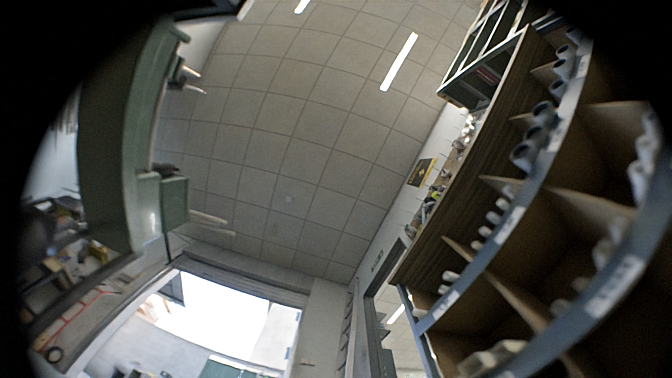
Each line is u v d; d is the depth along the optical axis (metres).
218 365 3.569
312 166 2.226
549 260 0.418
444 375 0.397
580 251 0.352
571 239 0.373
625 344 0.157
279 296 2.407
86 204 0.259
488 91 0.758
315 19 0.902
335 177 2.333
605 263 0.131
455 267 0.746
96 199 0.265
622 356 0.153
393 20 0.931
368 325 1.945
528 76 0.267
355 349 1.966
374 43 1.196
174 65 0.192
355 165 2.247
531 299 0.393
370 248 2.872
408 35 1.086
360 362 1.708
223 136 1.823
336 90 1.628
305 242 2.882
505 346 0.264
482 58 0.454
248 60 1.196
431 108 1.763
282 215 2.605
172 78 0.227
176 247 2.286
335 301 2.893
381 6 0.768
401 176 2.344
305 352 1.905
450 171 1.264
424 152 1.971
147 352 2.680
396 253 2.059
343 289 3.254
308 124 1.886
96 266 1.163
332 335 2.277
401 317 4.005
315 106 1.746
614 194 0.232
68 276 0.608
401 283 0.783
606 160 0.201
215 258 2.304
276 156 2.102
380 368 1.480
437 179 1.441
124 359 2.141
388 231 2.333
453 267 0.746
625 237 0.103
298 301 2.474
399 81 1.551
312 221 2.687
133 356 2.357
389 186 2.427
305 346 1.976
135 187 0.329
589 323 0.136
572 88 0.127
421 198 1.702
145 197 0.410
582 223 0.262
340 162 2.216
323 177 2.324
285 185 2.351
